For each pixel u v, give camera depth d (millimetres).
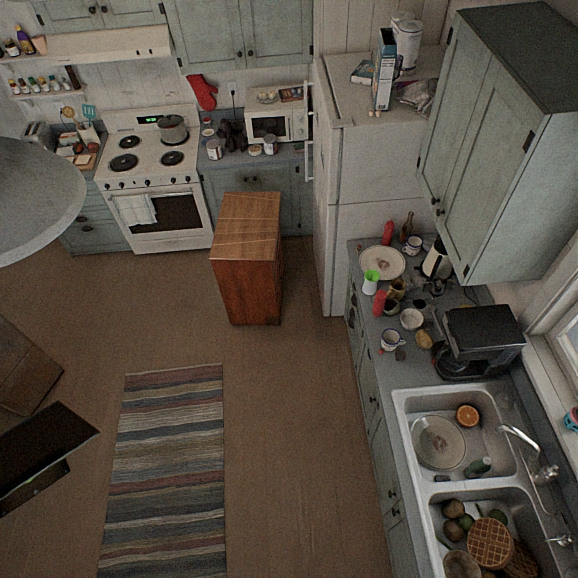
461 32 1434
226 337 3133
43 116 3227
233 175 3100
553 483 1587
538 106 1058
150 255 3707
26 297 3495
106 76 3013
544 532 1491
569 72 1148
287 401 2793
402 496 1593
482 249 1446
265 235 2605
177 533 2349
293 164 3045
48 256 3778
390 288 2109
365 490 2430
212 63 2680
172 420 2756
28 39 2725
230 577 2212
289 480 2489
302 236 3736
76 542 2357
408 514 1553
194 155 3064
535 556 1548
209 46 2603
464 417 1889
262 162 2969
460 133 1509
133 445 2670
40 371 2798
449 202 1659
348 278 2718
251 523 2362
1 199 651
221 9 2444
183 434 2691
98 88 3079
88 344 3170
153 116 3209
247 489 2473
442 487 1600
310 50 2653
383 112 1912
